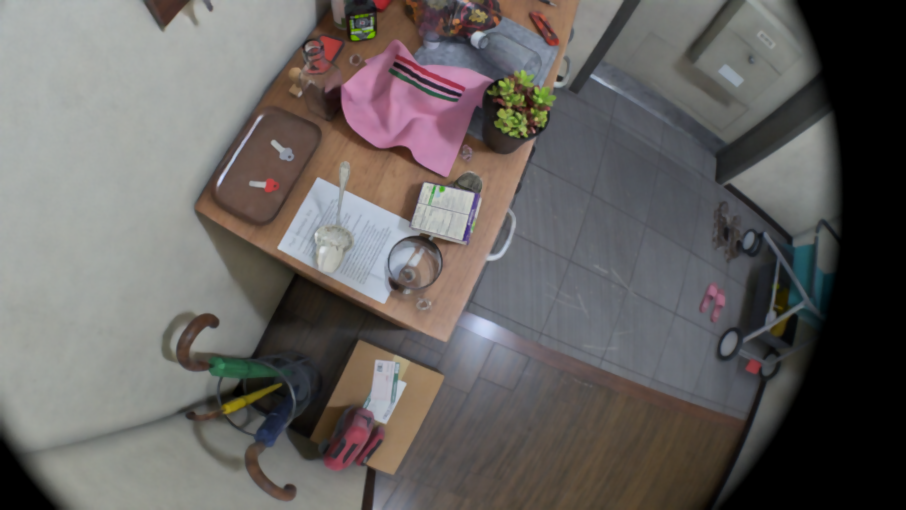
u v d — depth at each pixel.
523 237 1.542
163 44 0.414
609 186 1.605
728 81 1.158
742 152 1.406
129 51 0.367
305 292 1.480
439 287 0.603
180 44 0.444
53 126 0.305
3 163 0.251
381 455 1.124
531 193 1.595
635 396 1.330
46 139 0.301
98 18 0.300
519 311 1.457
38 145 0.292
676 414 1.287
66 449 0.416
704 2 1.037
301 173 0.642
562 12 0.769
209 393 1.071
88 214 0.406
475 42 0.704
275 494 0.520
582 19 1.344
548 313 1.452
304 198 0.643
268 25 0.608
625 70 1.622
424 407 1.175
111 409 0.566
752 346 1.348
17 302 0.309
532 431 1.313
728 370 1.325
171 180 0.558
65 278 0.392
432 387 1.194
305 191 0.646
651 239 1.534
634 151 1.657
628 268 1.498
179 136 0.533
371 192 0.646
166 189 0.554
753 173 1.378
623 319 1.435
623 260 1.509
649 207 1.577
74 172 0.360
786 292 1.216
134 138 0.442
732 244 1.466
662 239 1.533
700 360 1.356
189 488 0.574
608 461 1.247
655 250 1.519
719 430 1.228
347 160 0.662
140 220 0.519
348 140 0.672
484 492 1.237
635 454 1.245
